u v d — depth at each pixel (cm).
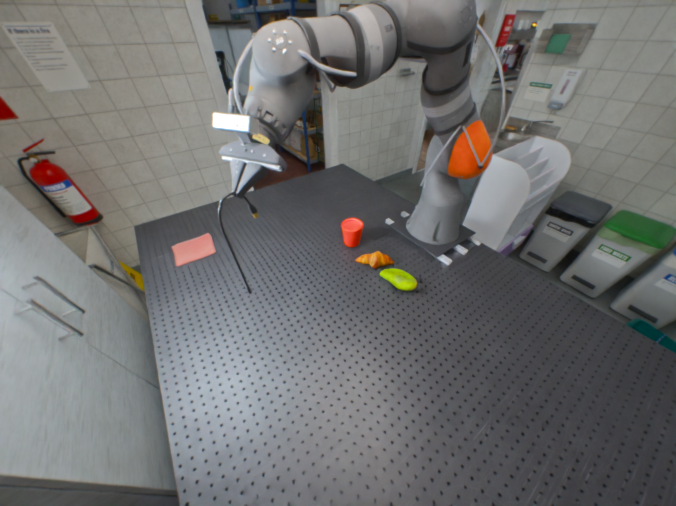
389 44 51.8
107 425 68.4
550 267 207.8
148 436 83.6
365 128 262.3
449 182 97.2
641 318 172.3
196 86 163.8
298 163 382.5
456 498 51.4
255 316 83.6
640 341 76.8
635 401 64.5
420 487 52.6
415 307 86.1
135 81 146.5
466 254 105.9
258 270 99.3
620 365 71.3
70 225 167.0
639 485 52.8
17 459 44.3
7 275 60.5
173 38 145.5
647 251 155.1
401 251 107.4
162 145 171.2
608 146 177.3
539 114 201.4
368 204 135.5
